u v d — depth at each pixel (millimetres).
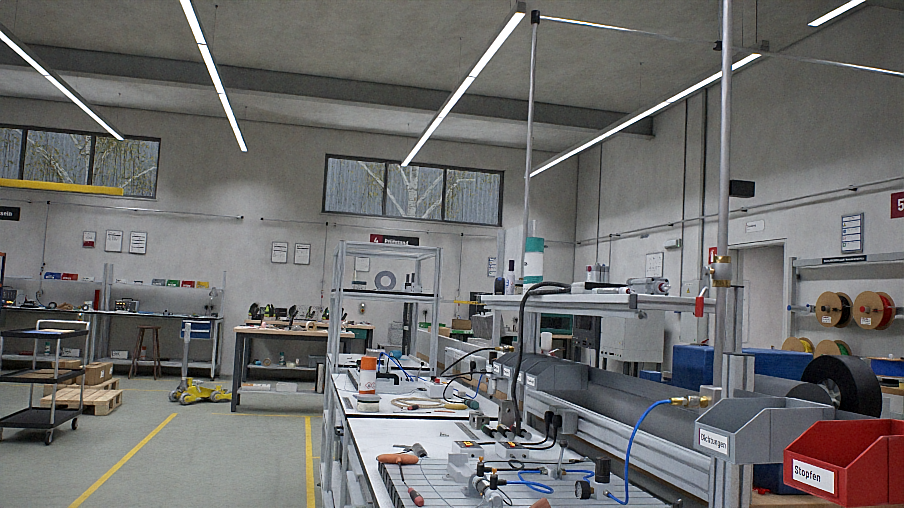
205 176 10668
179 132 10622
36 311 10020
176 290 10490
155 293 10425
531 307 2070
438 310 4147
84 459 4984
